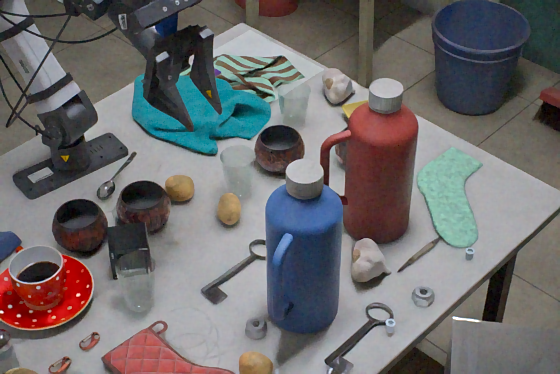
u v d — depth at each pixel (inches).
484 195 66.71
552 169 113.67
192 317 58.90
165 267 61.96
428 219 65.01
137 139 71.44
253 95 73.19
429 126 72.31
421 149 70.36
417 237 63.77
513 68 117.56
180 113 54.95
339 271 56.36
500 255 62.52
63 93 64.33
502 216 65.17
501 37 122.08
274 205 53.17
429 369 71.11
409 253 62.71
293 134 69.03
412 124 58.47
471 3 121.22
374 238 62.78
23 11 62.81
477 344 48.81
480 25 122.73
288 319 57.07
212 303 59.71
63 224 63.87
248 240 63.68
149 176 68.41
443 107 122.52
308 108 74.02
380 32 135.14
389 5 140.29
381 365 56.15
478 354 48.35
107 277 61.36
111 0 56.22
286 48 79.98
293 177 51.73
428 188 66.86
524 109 122.10
